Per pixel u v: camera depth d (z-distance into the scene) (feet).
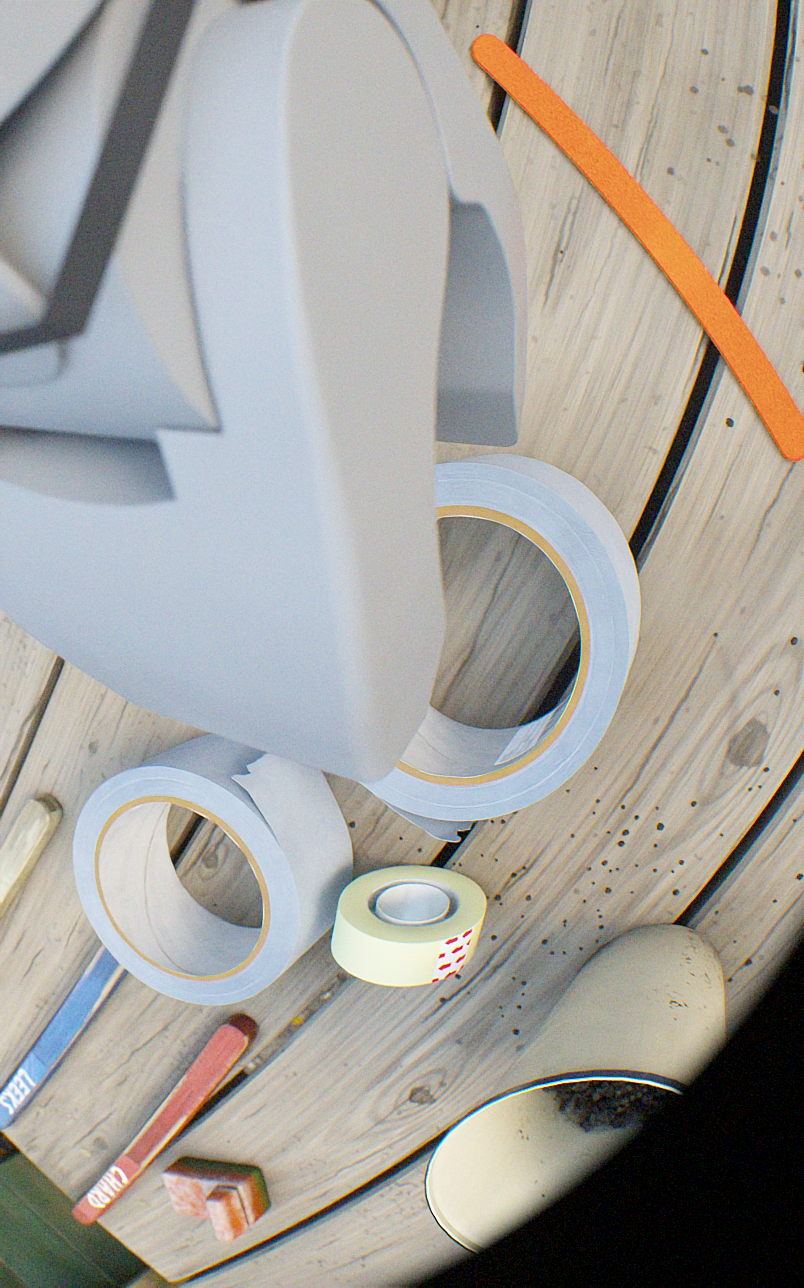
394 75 0.285
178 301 0.271
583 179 0.714
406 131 0.291
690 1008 0.428
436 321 0.312
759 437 0.579
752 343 0.578
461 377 0.464
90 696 1.260
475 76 0.795
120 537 0.360
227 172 0.251
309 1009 3.653
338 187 0.256
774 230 0.549
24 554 0.428
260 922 1.021
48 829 1.290
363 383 0.271
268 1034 0.990
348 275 0.261
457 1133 0.472
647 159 0.654
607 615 0.598
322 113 0.249
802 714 0.515
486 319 0.424
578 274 0.731
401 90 0.289
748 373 0.583
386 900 0.811
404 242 0.290
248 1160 0.981
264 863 0.863
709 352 0.863
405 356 0.293
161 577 0.353
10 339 0.256
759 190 0.774
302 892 0.835
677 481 0.656
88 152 0.248
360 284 0.267
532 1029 0.693
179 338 0.273
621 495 0.702
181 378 0.275
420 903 0.803
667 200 0.642
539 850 0.739
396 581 0.306
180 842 1.164
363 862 0.913
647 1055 0.382
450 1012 0.786
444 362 0.466
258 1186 0.933
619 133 0.674
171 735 1.147
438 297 0.313
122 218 0.239
